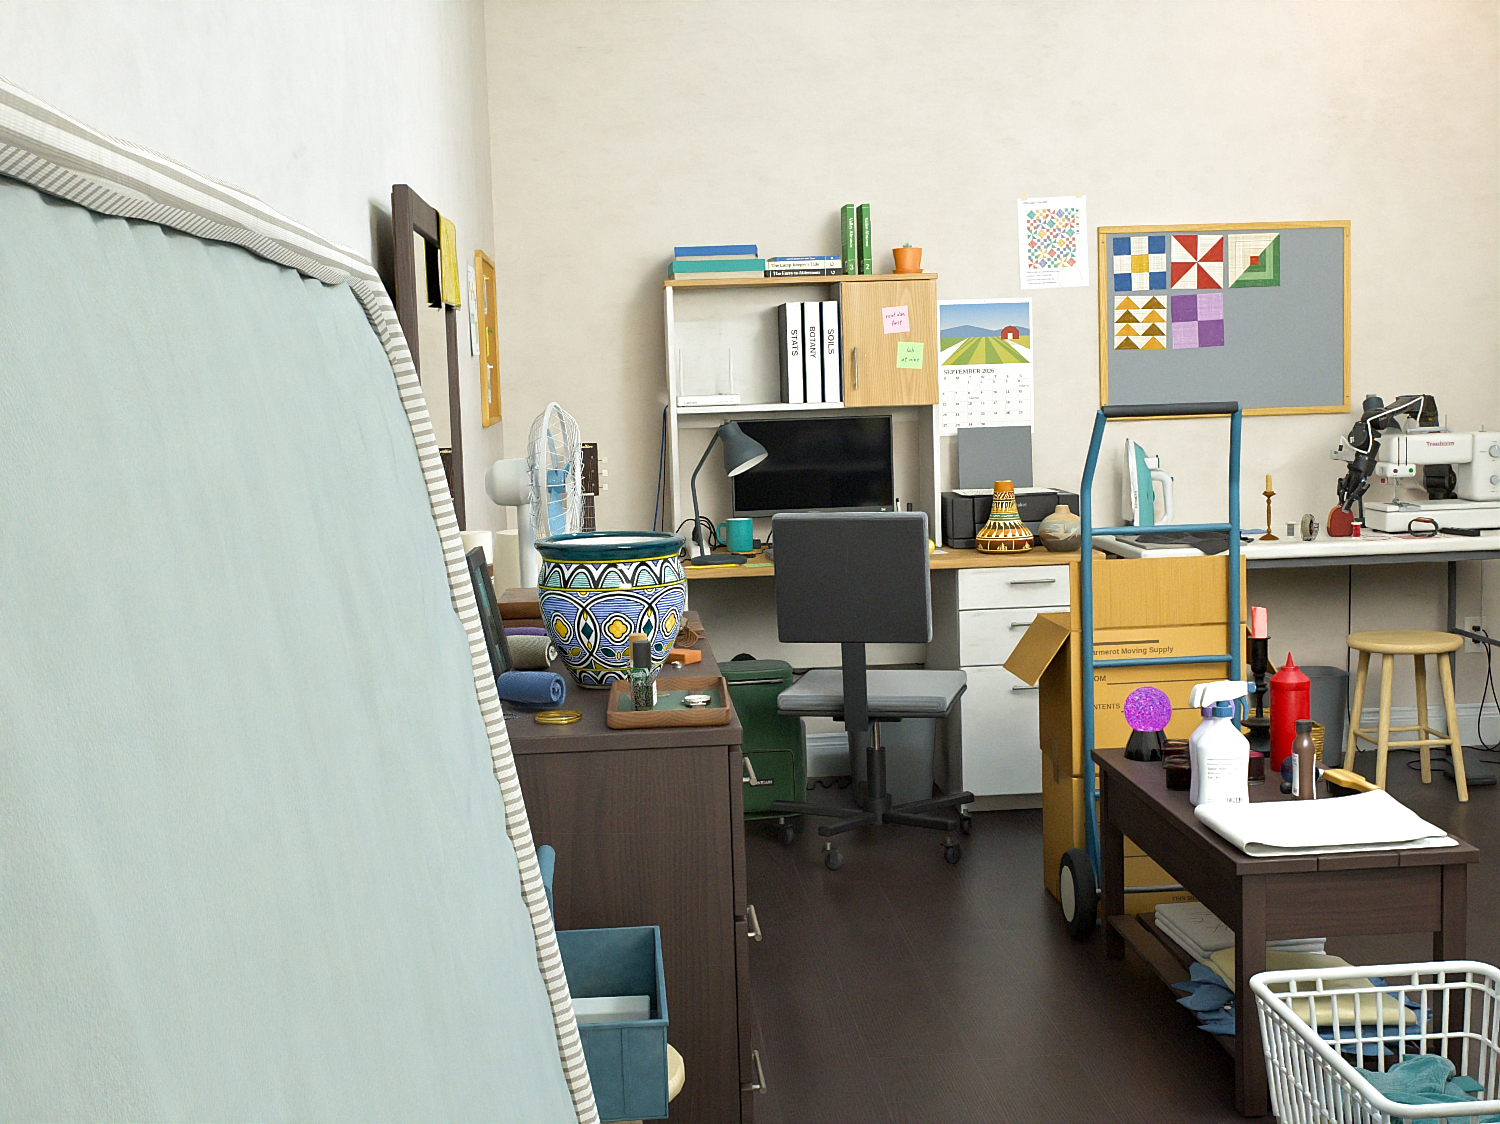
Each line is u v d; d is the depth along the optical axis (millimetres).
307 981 439
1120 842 4095
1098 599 4323
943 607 5598
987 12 5843
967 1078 3460
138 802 339
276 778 454
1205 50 5907
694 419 5866
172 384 443
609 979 2483
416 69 3448
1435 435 5663
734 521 5656
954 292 5920
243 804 415
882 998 3909
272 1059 392
